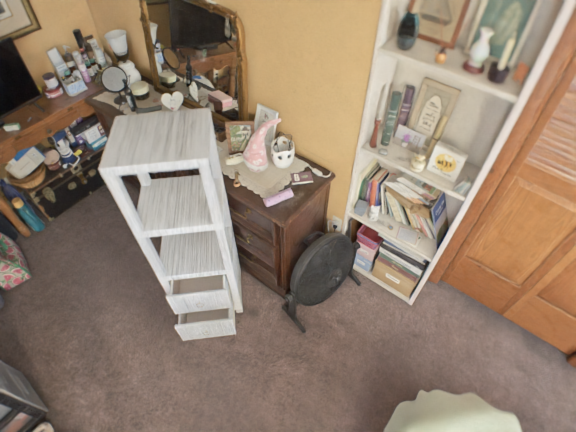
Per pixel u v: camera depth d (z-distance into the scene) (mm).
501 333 2184
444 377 2017
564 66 1207
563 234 1643
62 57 2596
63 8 2431
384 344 2144
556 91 1303
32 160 2483
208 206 1637
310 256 1920
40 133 2336
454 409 1337
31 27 2303
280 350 2118
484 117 1522
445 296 2352
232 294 2072
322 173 1959
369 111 1624
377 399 1943
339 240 2023
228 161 1961
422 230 2029
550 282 1857
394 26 1398
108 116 2323
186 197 1672
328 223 2340
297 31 1563
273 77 1835
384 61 1487
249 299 2329
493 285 2131
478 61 1231
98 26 2649
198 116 1451
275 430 1842
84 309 2261
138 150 1312
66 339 2130
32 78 2254
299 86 1762
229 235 2008
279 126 2049
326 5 1396
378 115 1753
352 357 2094
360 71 1492
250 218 2001
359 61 1464
